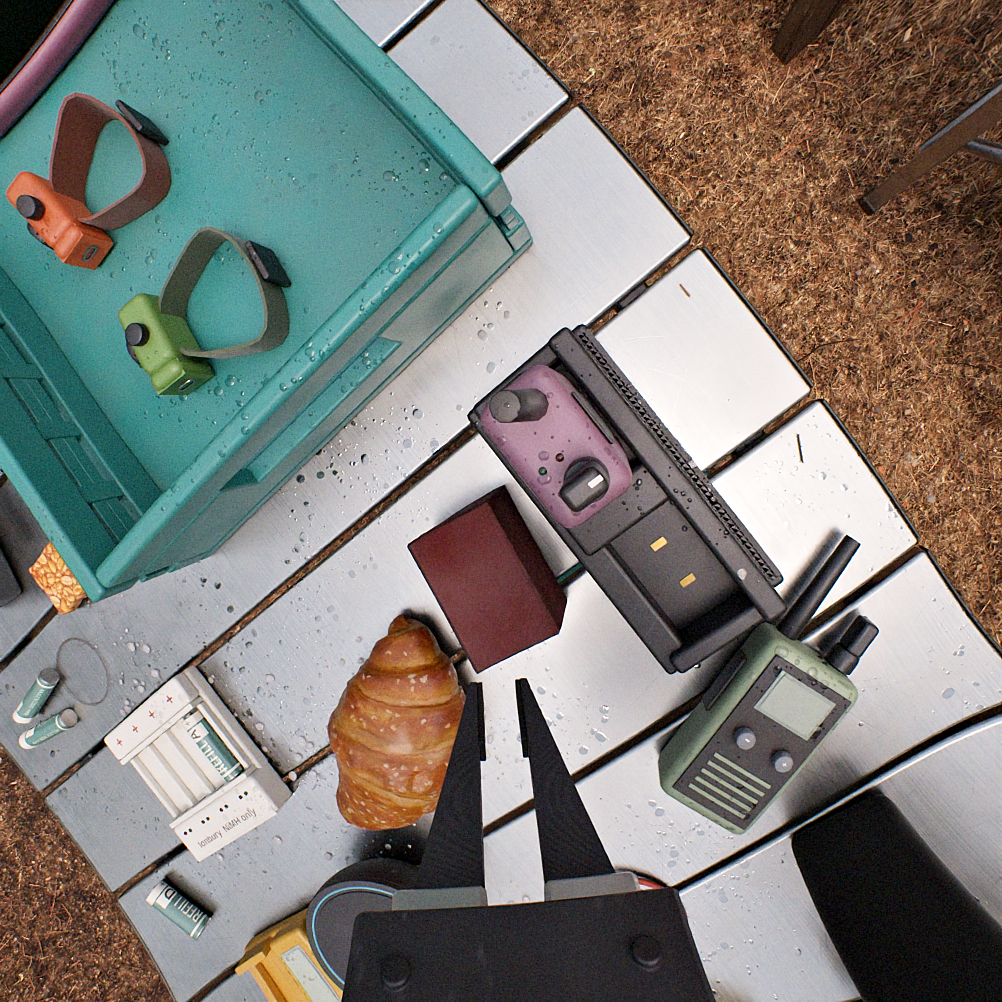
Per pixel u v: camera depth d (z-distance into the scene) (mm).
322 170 332
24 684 443
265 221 342
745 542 310
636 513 294
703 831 348
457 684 350
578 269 323
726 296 310
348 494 366
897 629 313
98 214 337
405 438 354
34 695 424
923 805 321
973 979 245
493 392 301
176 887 439
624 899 127
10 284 380
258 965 413
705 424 320
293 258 341
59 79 358
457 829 170
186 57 339
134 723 393
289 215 339
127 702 421
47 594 407
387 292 245
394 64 232
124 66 348
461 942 120
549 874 154
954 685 310
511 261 323
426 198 322
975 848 319
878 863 285
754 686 298
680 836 352
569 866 155
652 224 313
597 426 220
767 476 317
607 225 317
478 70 320
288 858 411
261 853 416
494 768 370
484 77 320
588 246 321
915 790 320
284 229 340
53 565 401
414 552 307
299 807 403
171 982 449
